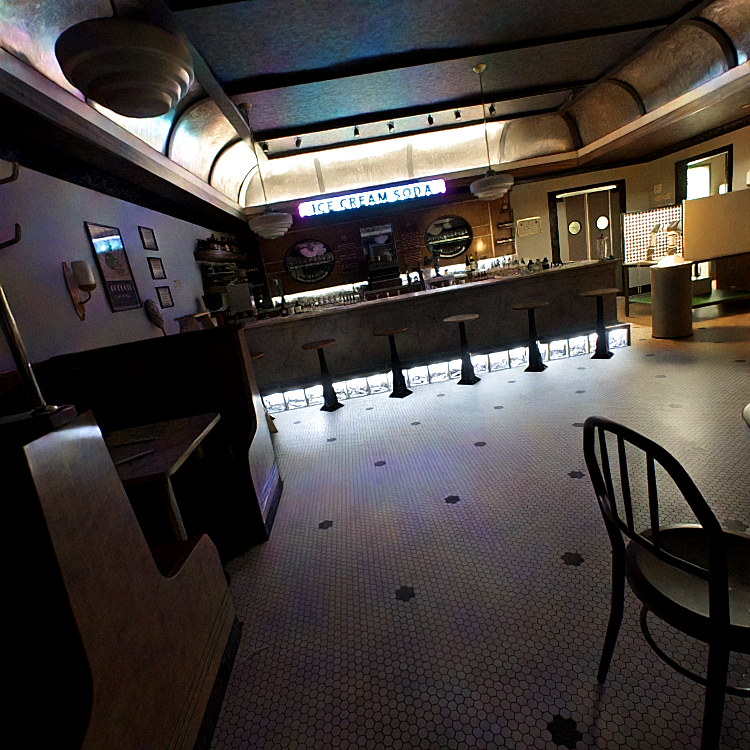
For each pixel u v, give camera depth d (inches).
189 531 90.63
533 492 90.80
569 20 148.76
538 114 246.49
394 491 101.14
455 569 72.66
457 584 69.29
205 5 105.72
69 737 35.66
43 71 93.54
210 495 89.20
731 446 94.78
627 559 44.27
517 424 126.19
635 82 209.67
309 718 52.30
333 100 180.88
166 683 44.57
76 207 119.82
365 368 186.89
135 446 72.25
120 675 37.92
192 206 195.50
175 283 179.52
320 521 94.18
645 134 215.62
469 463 108.10
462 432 127.47
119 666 38.00
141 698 40.17
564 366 173.53
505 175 175.30
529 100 226.13
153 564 46.26
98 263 124.51
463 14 133.15
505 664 54.67
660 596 39.18
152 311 148.47
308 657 60.78
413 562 76.16
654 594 39.54
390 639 61.32
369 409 163.46
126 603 40.57
